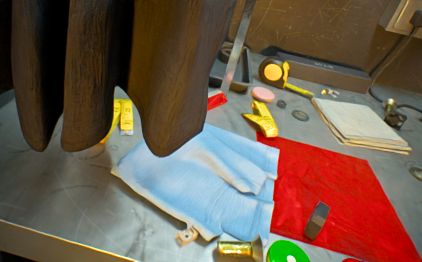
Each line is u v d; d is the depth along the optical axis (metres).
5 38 0.369
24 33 0.253
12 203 0.339
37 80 0.279
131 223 0.345
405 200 0.465
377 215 0.426
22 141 0.423
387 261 0.364
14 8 0.260
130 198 0.374
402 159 0.561
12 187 0.357
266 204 0.395
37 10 0.254
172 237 0.339
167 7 0.341
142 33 0.395
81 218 0.339
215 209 0.374
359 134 0.585
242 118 0.581
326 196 0.439
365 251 0.370
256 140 0.528
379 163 0.537
